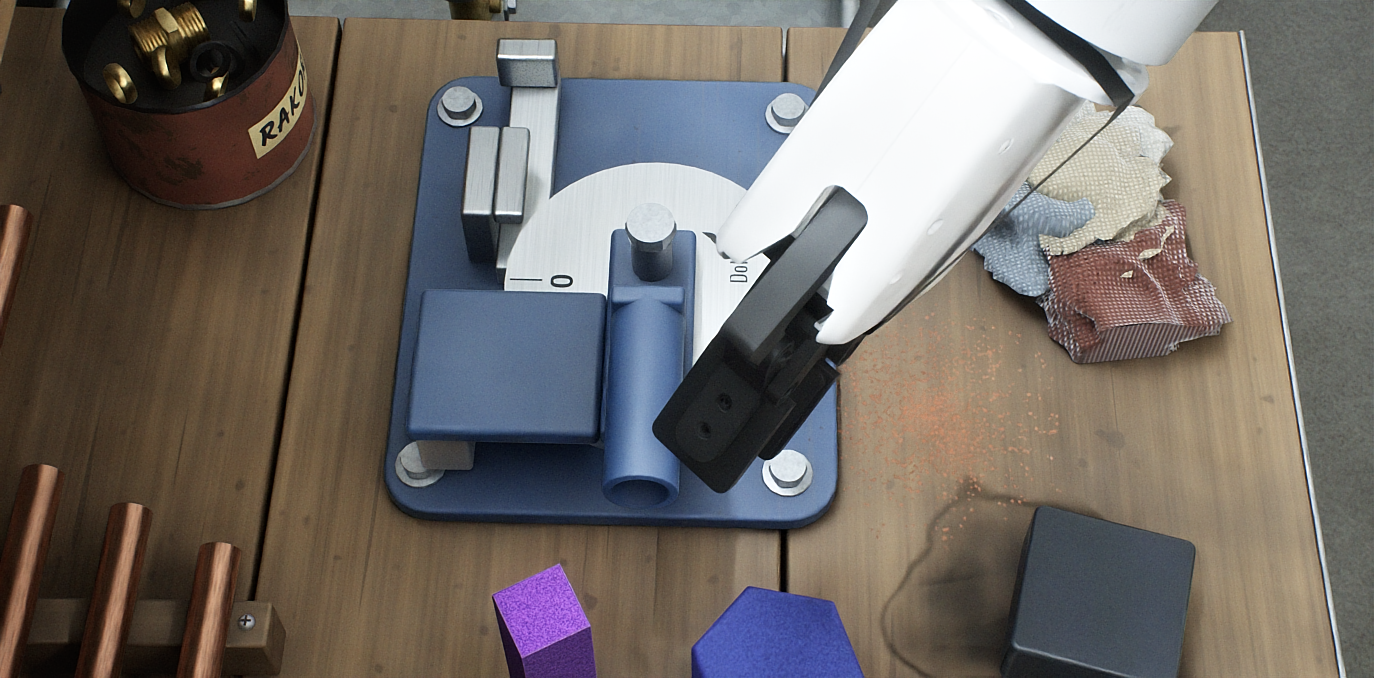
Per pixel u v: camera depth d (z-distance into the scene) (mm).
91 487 754
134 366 782
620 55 863
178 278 803
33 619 694
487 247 784
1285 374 776
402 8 1054
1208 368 777
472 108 830
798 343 601
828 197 520
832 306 520
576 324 723
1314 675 711
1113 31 487
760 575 732
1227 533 740
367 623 724
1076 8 484
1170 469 754
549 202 768
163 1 824
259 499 751
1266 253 805
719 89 840
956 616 723
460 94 830
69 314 795
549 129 814
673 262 736
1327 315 1843
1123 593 695
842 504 747
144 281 803
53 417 770
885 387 774
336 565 736
